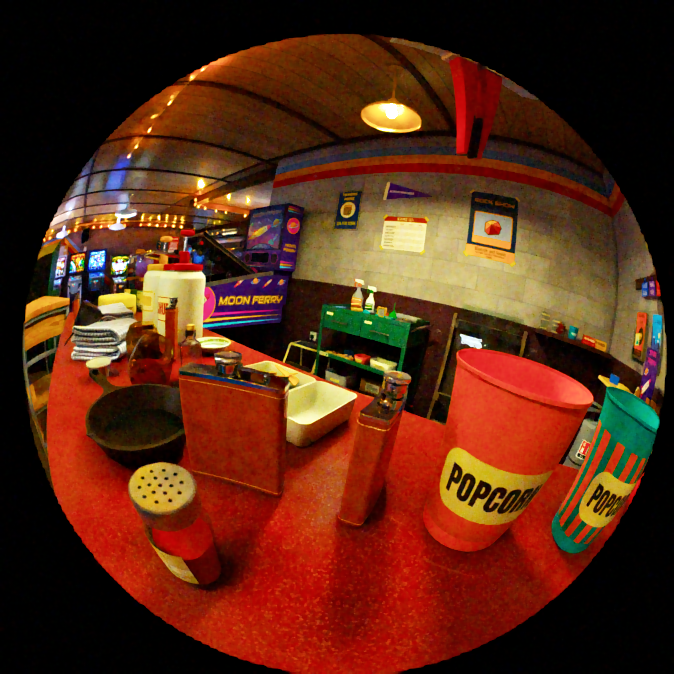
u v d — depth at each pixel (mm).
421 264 2245
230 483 233
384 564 170
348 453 323
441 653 65
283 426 212
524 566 142
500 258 1844
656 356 399
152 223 7055
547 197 1456
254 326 3502
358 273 2614
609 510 102
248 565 150
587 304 1454
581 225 1325
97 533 98
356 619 115
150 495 96
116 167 1918
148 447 202
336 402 420
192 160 2677
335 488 259
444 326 2222
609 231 1128
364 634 100
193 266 595
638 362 783
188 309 610
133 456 195
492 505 155
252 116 1750
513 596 109
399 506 241
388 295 2474
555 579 102
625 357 1014
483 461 156
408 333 1882
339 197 2585
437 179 1988
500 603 107
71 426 205
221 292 2366
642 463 77
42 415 733
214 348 568
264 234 2833
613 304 1279
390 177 2232
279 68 949
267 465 220
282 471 228
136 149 1692
